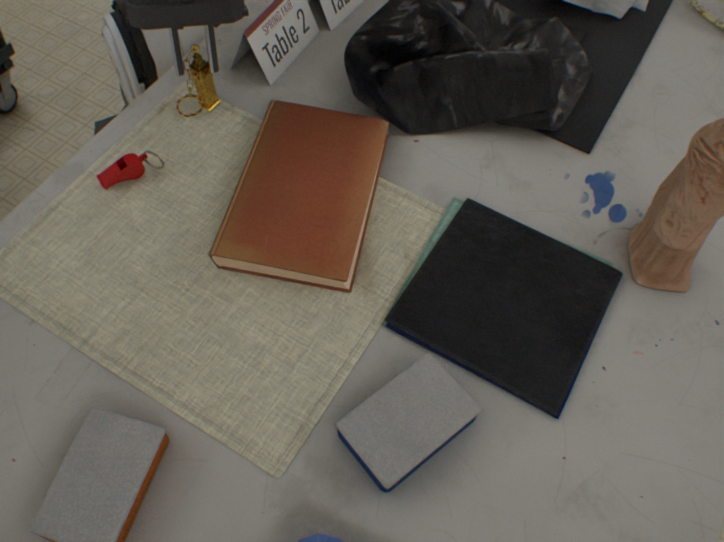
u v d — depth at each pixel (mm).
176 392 608
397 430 567
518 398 617
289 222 681
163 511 553
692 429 606
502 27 880
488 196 743
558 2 928
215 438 587
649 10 928
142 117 788
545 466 584
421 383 590
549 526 557
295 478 571
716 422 611
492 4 873
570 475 581
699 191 579
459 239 703
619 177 764
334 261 658
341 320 653
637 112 822
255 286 670
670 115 822
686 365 641
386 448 558
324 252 663
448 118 789
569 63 822
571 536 553
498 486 574
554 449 593
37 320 641
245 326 645
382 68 839
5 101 1742
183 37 966
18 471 565
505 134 794
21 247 685
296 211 688
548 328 650
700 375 636
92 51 1918
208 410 599
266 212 687
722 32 916
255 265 663
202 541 542
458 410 578
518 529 555
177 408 600
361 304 663
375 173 721
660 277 678
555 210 736
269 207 690
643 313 670
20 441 579
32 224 700
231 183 739
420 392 586
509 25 882
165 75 827
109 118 1549
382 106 787
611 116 816
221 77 829
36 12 2007
